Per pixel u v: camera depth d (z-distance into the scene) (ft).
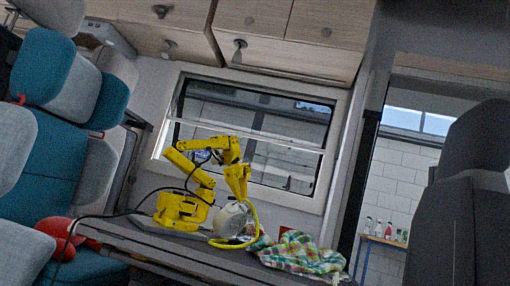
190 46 4.885
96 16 4.782
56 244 2.276
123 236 1.931
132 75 4.607
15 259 1.972
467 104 4.272
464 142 2.643
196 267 1.817
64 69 2.461
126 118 4.862
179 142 2.346
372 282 14.178
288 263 1.907
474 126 2.582
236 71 5.272
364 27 3.798
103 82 3.328
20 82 2.437
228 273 1.781
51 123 2.755
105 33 4.842
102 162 3.255
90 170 3.254
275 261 1.872
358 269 14.385
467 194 2.302
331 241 3.939
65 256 2.264
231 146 2.533
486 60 4.762
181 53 5.226
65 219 2.644
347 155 4.139
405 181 14.890
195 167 2.340
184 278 1.833
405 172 14.978
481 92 3.844
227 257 1.864
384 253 14.362
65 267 2.216
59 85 2.451
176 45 4.926
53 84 2.412
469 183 2.339
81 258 2.505
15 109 2.278
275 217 4.754
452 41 4.909
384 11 5.201
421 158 15.000
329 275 2.165
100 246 2.789
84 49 5.775
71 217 3.708
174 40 4.829
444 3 5.065
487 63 4.750
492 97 3.889
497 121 2.439
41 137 2.649
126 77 4.480
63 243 2.304
